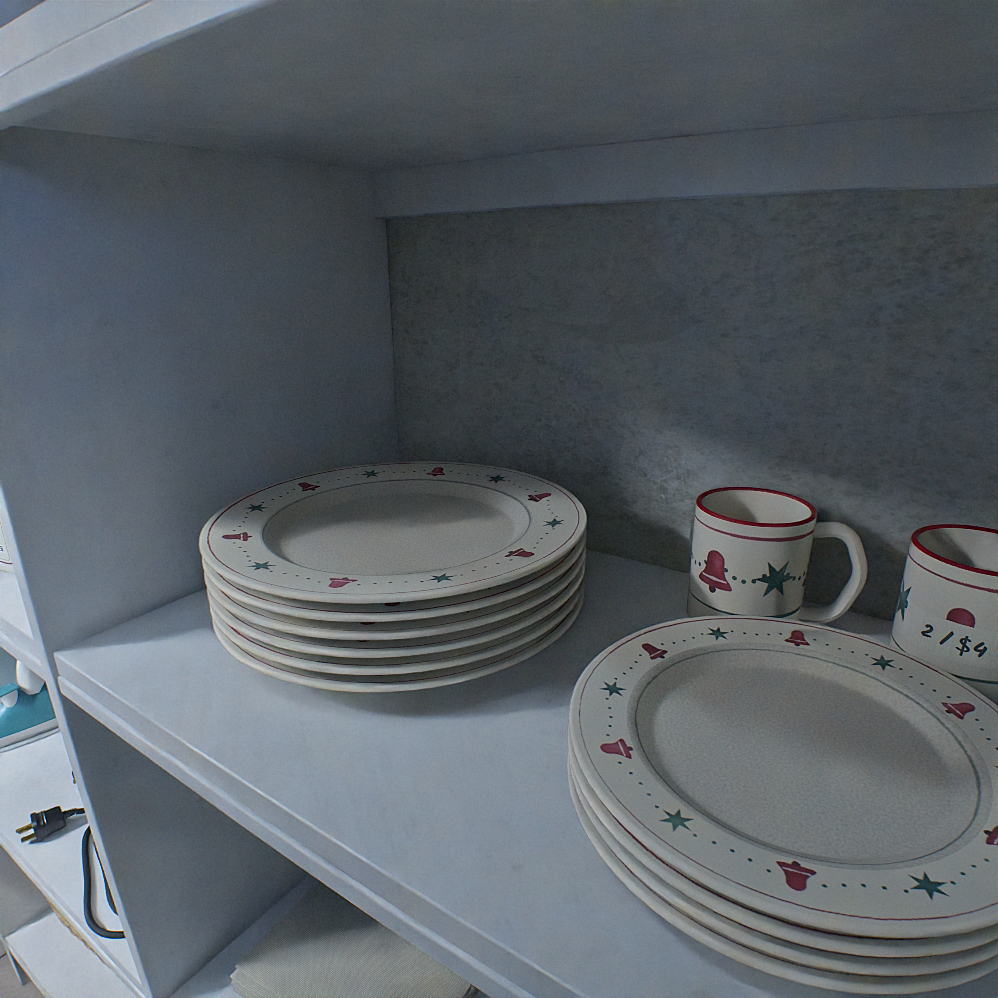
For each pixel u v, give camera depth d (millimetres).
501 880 284
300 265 578
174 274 485
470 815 320
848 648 369
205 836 600
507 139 476
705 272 502
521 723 386
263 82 320
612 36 263
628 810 258
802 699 342
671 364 537
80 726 485
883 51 274
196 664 446
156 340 484
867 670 352
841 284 453
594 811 273
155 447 498
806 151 423
